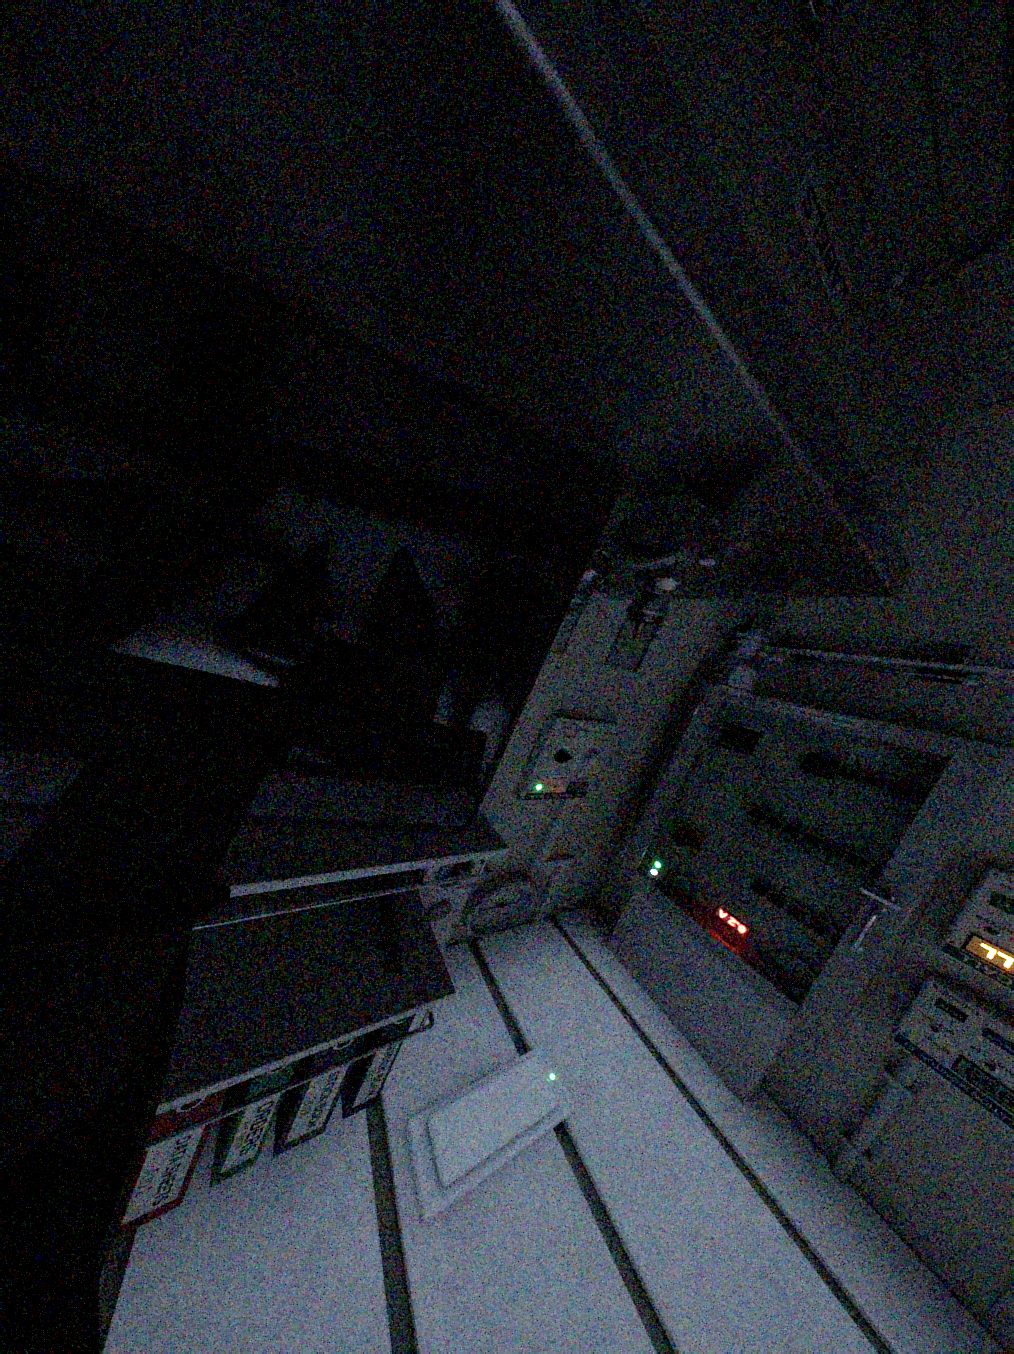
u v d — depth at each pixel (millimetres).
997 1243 517
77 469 124
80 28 74
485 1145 543
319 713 84
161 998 73
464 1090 615
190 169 95
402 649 97
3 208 106
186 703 70
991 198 168
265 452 139
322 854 398
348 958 522
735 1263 509
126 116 87
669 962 896
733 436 140
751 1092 710
